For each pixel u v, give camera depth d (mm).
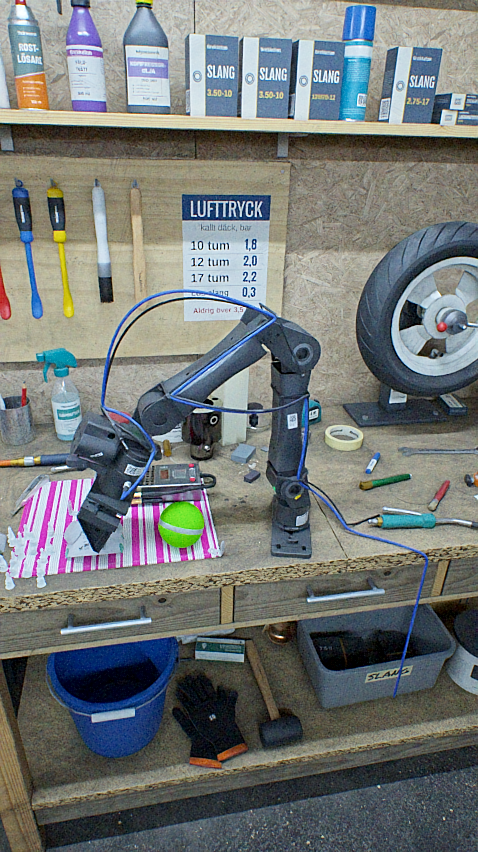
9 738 1110
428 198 1369
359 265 1417
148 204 1241
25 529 1021
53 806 1250
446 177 1353
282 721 1361
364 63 1094
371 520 1084
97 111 1048
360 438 1372
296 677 1538
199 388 860
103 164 1187
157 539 1039
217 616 1061
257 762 1325
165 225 1268
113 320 1348
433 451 1359
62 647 1027
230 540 1047
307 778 1510
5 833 1373
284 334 840
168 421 875
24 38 981
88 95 1030
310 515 1123
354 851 1357
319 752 1351
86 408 1460
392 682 1450
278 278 1377
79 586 930
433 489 1219
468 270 1232
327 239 1370
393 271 1169
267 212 1297
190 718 1389
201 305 1371
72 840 1363
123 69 1127
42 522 1076
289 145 1253
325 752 1352
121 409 1481
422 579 1057
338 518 1090
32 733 1375
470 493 1209
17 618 971
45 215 1212
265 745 1334
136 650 1464
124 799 1289
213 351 883
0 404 1321
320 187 1309
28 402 1364
